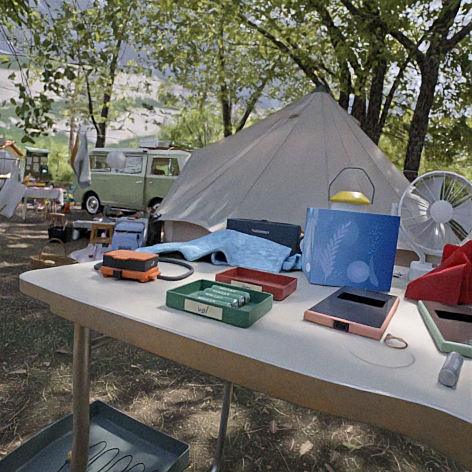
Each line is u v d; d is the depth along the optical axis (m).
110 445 0.969
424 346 0.270
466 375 0.221
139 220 4.355
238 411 1.251
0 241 4.119
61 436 0.973
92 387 1.297
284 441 1.087
